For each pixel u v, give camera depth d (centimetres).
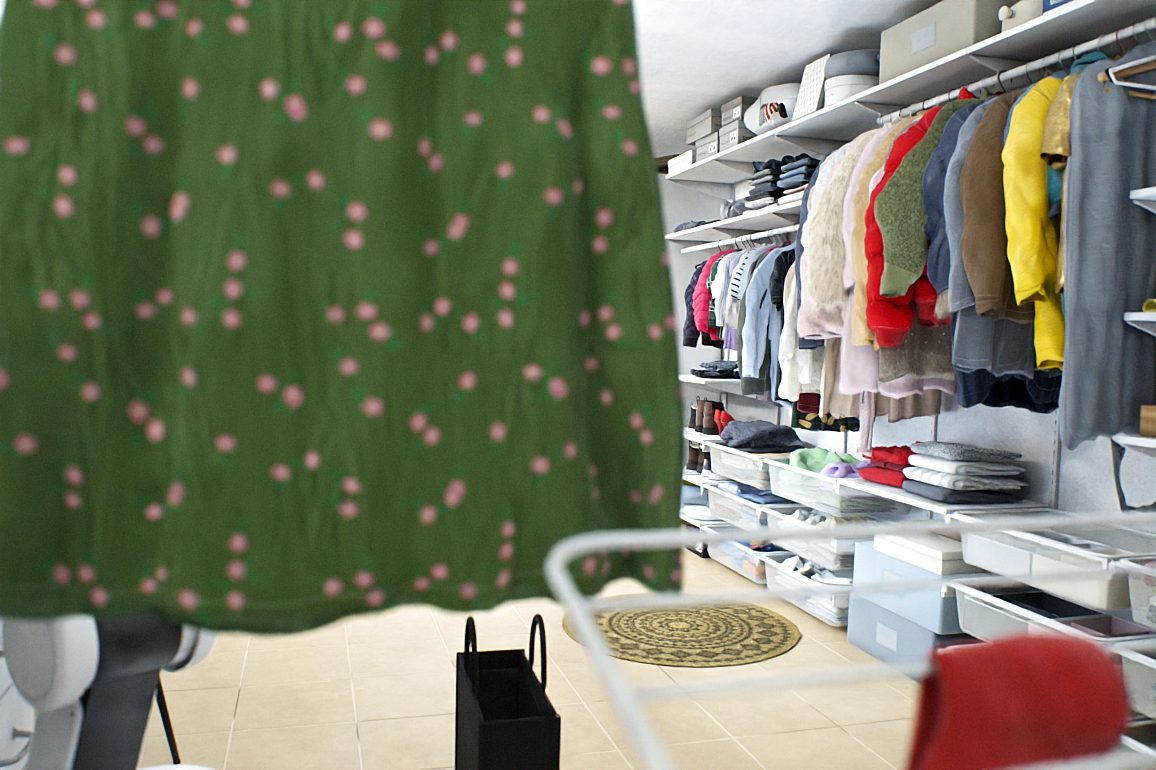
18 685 114.2
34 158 62.2
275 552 66.4
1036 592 290.0
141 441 65.8
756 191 415.5
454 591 71.0
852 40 357.1
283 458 66.6
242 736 249.2
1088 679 44.0
